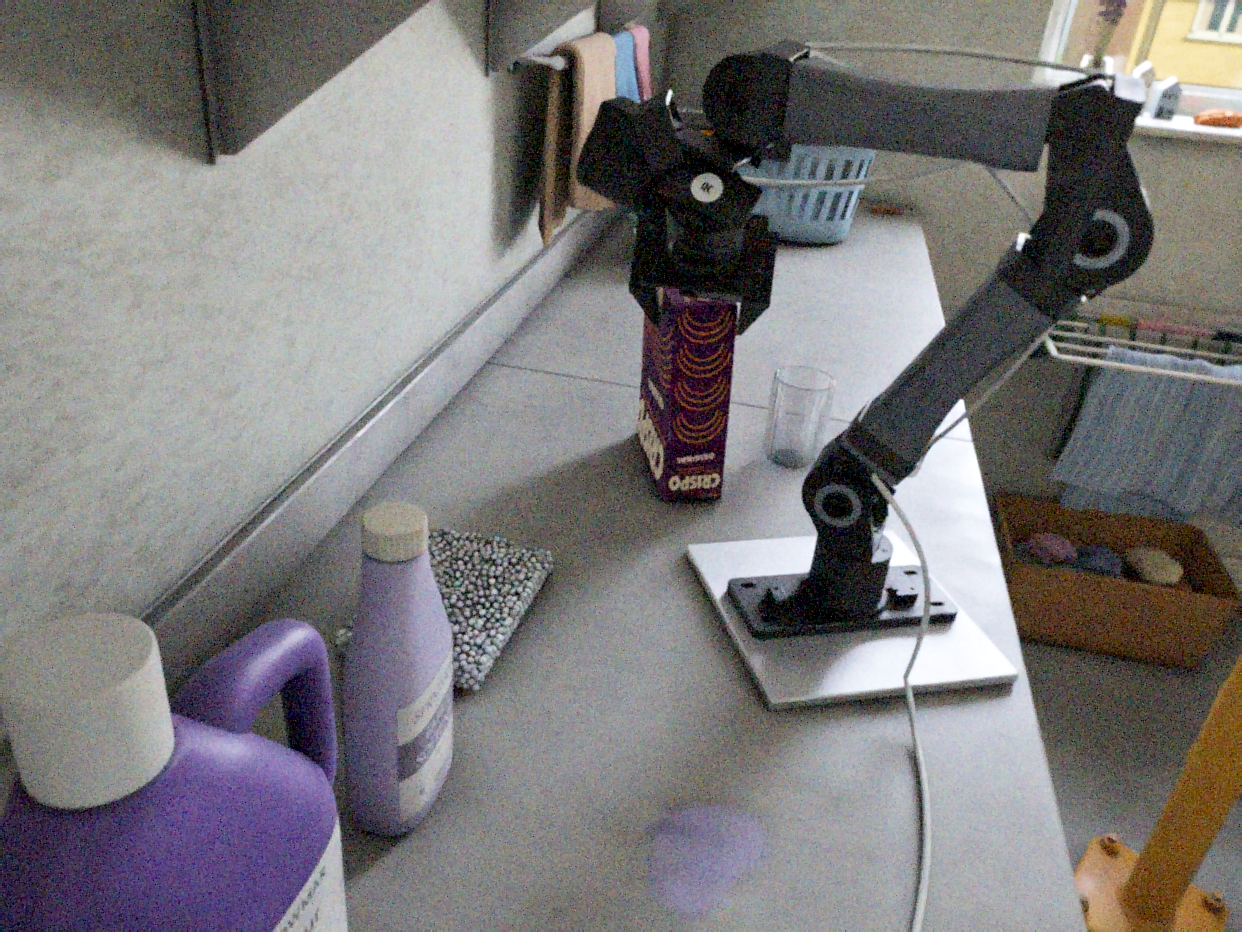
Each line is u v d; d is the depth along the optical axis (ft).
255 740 1.335
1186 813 5.010
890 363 4.577
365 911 1.843
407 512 1.811
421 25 3.092
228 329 2.328
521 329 4.577
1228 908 5.636
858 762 2.289
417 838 1.999
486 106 3.801
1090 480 6.998
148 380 2.068
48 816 1.059
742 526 3.180
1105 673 7.456
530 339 4.475
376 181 2.970
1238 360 6.745
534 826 2.050
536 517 3.126
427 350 3.633
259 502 2.613
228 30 2.037
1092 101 1.929
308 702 1.543
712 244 2.459
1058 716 6.979
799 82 2.165
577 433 3.674
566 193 4.528
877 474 2.487
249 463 2.528
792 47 2.263
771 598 2.702
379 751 1.872
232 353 2.363
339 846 1.567
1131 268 2.022
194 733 1.210
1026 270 2.139
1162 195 7.189
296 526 2.732
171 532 2.244
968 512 3.384
